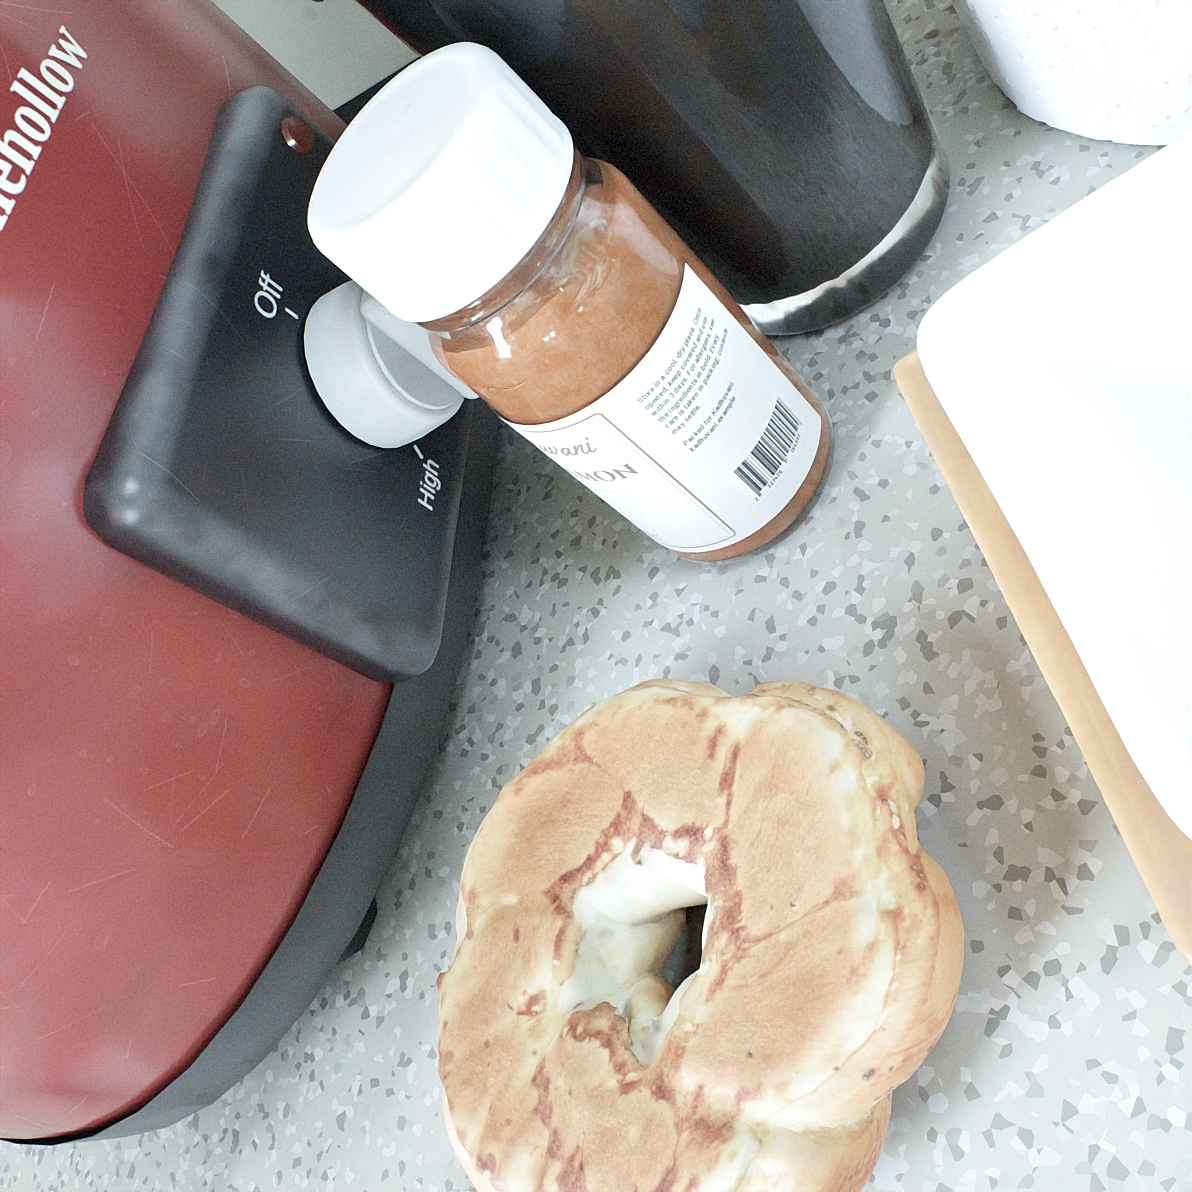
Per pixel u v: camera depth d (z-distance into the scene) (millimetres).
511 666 245
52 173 169
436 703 224
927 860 151
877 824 151
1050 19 186
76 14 183
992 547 145
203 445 173
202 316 180
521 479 271
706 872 162
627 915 172
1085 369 152
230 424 179
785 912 150
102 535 167
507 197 149
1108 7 176
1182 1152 132
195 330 179
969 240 219
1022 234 211
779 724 164
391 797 214
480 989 175
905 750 160
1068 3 180
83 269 171
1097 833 156
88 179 175
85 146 176
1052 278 146
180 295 181
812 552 209
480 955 177
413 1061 213
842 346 227
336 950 213
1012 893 160
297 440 191
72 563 164
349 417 197
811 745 159
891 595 195
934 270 221
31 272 163
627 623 230
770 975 147
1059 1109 143
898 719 184
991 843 165
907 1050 139
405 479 212
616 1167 147
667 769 172
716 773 167
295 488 188
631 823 173
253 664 189
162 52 201
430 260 152
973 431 139
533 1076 162
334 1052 227
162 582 176
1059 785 163
